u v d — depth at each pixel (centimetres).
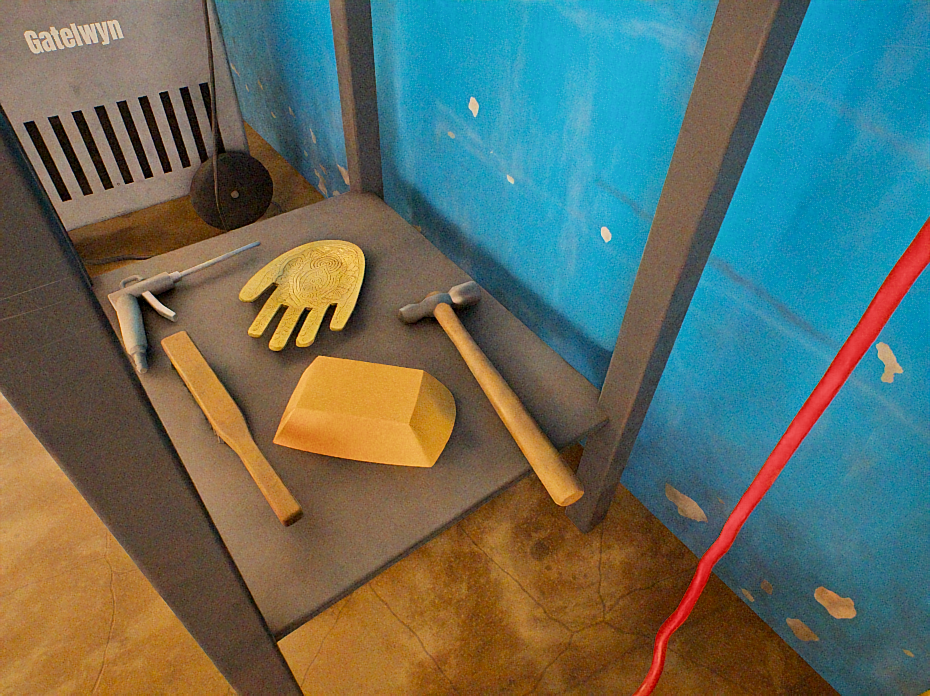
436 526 55.7
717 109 40.9
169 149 110.0
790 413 58.6
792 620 70.2
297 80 120.3
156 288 74.5
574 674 69.3
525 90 69.6
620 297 71.1
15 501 81.3
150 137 106.9
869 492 55.2
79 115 98.4
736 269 56.8
